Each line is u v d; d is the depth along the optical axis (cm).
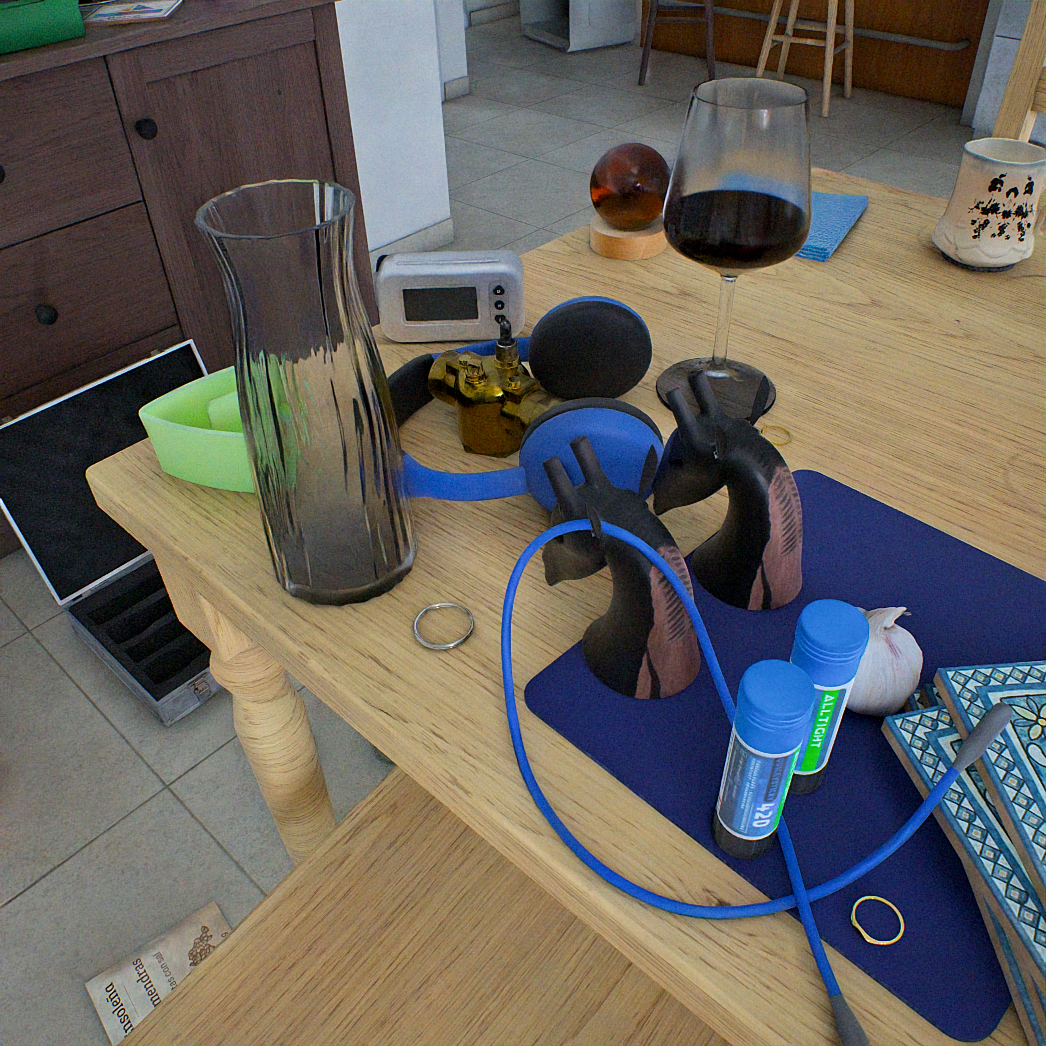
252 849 119.6
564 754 40.9
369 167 235.8
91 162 144.5
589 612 47.7
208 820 123.1
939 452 57.5
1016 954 31.9
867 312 72.0
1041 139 301.4
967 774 36.0
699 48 424.5
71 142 140.8
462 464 57.9
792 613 46.7
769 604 46.8
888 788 38.7
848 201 86.3
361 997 61.2
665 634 40.9
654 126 347.5
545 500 51.5
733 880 36.1
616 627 42.1
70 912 113.2
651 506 54.2
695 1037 58.6
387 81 228.2
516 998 60.9
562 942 63.8
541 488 50.9
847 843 36.8
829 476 55.9
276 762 75.2
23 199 139.2
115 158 147.1
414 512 54.4
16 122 133.6
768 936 34.3
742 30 405.7
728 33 410.9
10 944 110.0
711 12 372.4
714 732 41.2
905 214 87.1
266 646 49.2
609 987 61.2
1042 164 71.3
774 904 34.5
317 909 66.1
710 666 40.3
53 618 153.5
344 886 67.4
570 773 40.2
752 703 30.8
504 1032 59.2
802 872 35.9
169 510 55.2
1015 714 37.2
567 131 345.4
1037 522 52.1
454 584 49.6
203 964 63.1
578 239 84.2
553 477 40.7
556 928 64.5
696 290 75.6
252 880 116.2
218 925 110.9
